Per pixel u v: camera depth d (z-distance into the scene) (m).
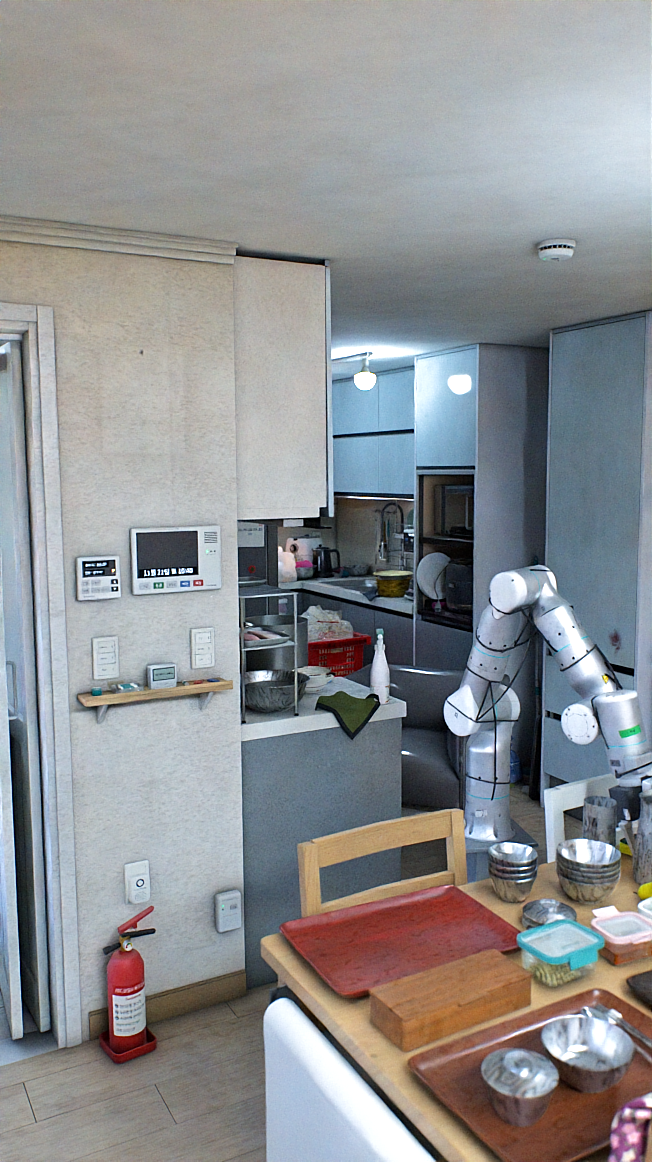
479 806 2.660
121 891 2.763
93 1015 2.751
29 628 2.645
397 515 6.719
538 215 2.417
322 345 2.918
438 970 1.636
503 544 5.013
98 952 2.748
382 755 3.177
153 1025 2.830
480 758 2.644
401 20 1.368
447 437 5.103
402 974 1.719
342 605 6.265
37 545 2.552
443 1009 1.531
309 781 3.052
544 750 4.591
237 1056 2.678
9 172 2.047
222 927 2.893
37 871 2.725
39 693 2.655
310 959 1.765
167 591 2.716
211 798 2.869
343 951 1.803
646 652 4.043
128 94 1.629
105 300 2.570
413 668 4.468
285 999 1.732
